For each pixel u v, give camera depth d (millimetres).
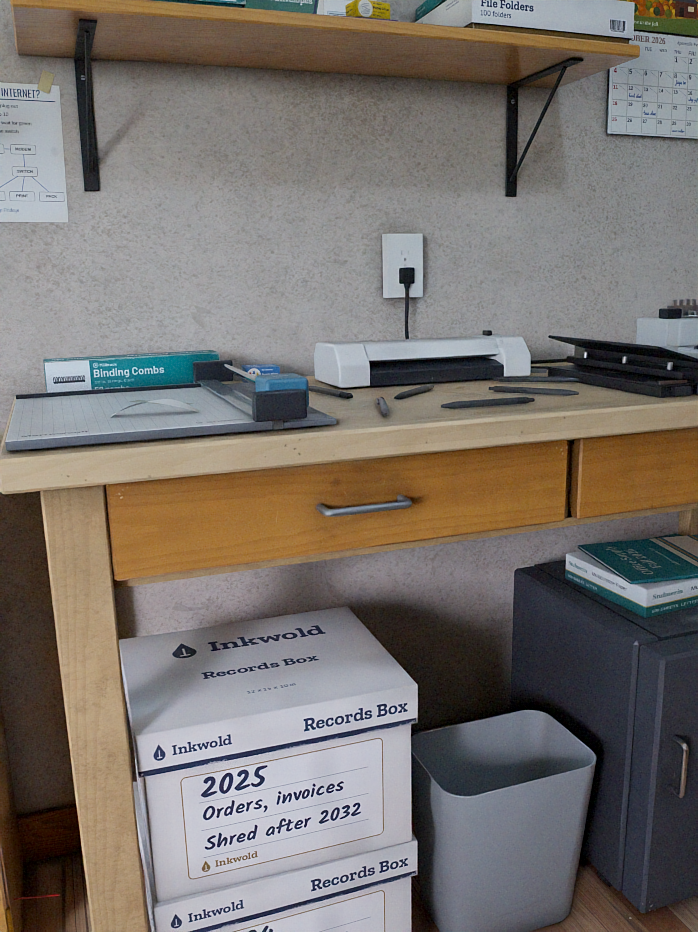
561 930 1395
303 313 1562
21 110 1331
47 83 1335
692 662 1305
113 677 1007
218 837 1128
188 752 1081
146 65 1381
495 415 1090
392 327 1629
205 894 1136
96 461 908
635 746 1366
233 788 1120
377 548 1121
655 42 1686
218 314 1508
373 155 1545
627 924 1403
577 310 1764
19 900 1414
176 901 1124
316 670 1223
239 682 1191
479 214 1642
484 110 1601
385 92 1528
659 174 1765
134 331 1464
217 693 1160
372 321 1612
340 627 1373
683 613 1446
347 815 1190
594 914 1428
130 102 1384
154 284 1459
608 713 1426
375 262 1589
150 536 989
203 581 1604
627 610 1465
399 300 1622
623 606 1477
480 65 1449
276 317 1546
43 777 1575
